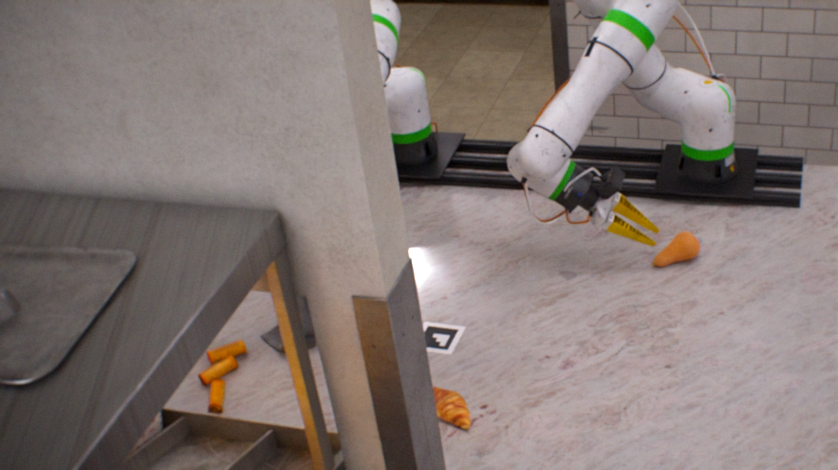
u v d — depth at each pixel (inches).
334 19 50.93
